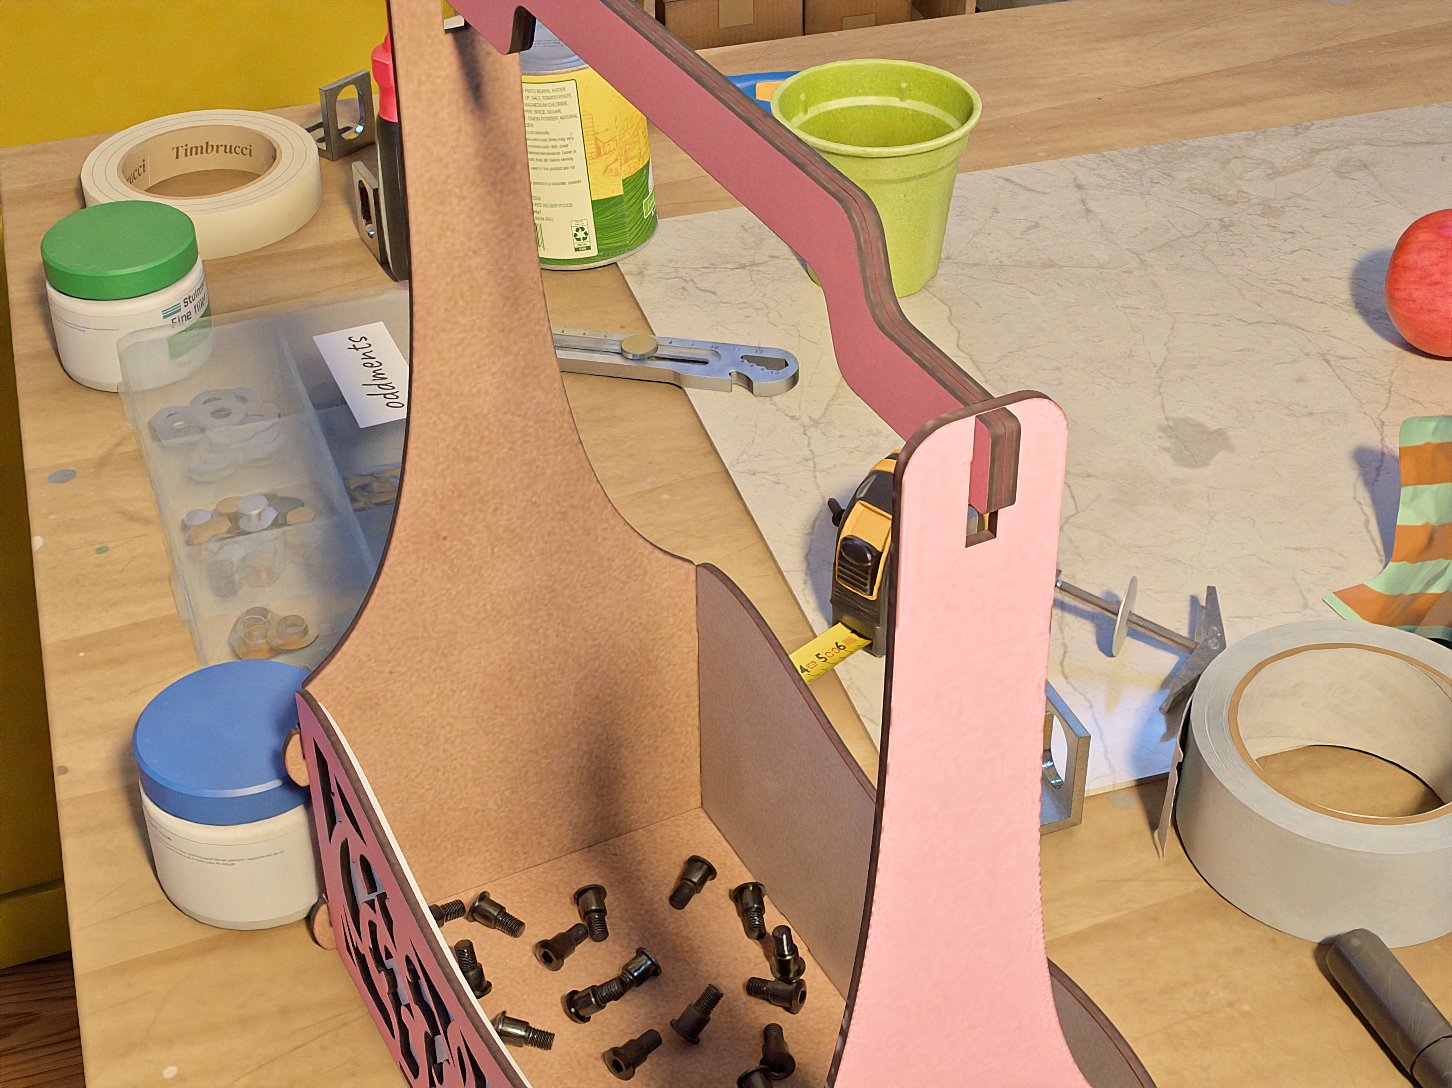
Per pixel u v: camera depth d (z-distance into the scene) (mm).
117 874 760
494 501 666
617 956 721
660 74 463
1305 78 1246
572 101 1027
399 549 659
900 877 442
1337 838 705
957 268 1074
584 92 1027
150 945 734
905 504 389
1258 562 888
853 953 689
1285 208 1120
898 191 1007
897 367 406
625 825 765
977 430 386
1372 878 708
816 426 968
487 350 637
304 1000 715
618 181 1060
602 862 755
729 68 1261
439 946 598
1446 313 970
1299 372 999
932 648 411
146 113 1526
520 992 710
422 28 575
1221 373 999
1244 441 956
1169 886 752
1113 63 1263
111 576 893
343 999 715
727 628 708
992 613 414
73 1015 1843
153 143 1148
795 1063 686
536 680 711
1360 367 1002
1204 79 1246
